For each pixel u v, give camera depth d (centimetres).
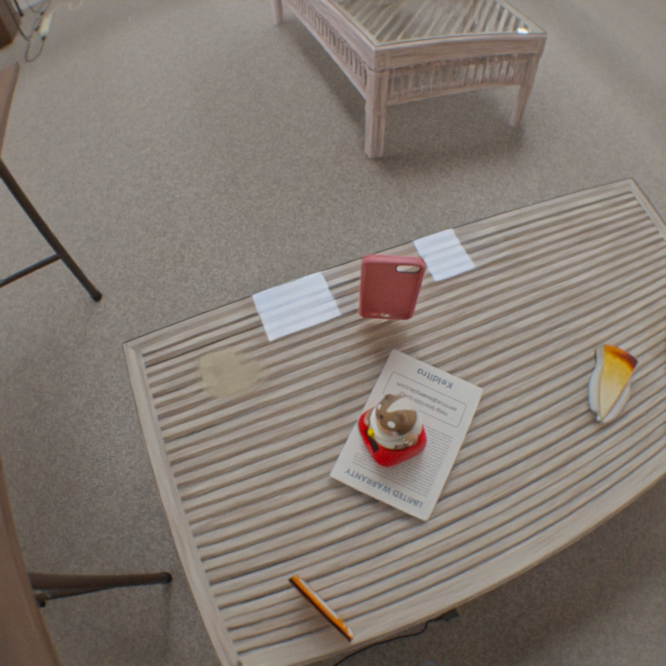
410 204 136.7
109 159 151.4
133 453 110.7
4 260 137.0
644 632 83.2
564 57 172.7
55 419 114.6
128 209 141.1
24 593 34.7
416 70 118.5
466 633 90.6
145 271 131.3
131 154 151.5
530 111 154.2
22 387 118.6
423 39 108.9
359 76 127.8
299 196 139.3
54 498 106.2
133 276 130.9
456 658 88.2
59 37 202.4
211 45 177.9
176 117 157.9
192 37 182.5
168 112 159.5
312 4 131.1
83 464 109.7
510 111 153.9
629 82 168.2
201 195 141.4
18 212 145.2
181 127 155.3
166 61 175.2
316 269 128.9
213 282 128.7
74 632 91.7
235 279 128.7
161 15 196.7
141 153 151.2
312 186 140.7
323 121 152.6
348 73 132.7
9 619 33.1
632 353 72.4
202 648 91.5
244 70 167.6
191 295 127.4
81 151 154.8
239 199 139.9
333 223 134.8
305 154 146.3
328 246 131.7
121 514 104.7
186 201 140.8
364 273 64.0
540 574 94.7
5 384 119.1
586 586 91.9
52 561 99.4
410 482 65.0
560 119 152.9
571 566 94.6
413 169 142.3
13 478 108.1
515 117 146.5
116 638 91.8
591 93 161.4
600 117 154.7
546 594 92.5
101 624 93.1
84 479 108.2
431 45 109.8
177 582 98.1
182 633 93.0
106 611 94.7
